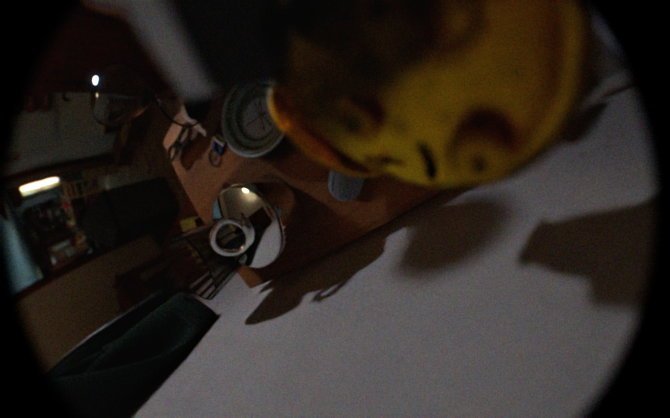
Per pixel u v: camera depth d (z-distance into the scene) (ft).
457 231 0.431
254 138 0.654
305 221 0.735
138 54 1.875
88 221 2.140
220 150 0.730
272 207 0.527
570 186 0.218
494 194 0.436
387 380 0.207
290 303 0.647
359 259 0.662
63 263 8.558
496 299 0.207
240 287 1.393
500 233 0.310
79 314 1.953
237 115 0.639
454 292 0.281
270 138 0.635
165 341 0.645
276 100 0.172
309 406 0.217
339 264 0.727
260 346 0.467
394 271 0.467
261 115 0.623
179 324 0.749
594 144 0.195
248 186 0.533
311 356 0.339
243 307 0.889
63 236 9.462
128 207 3.183
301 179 0.688
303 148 0.177
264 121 0.627
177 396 0.333
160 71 2.648
